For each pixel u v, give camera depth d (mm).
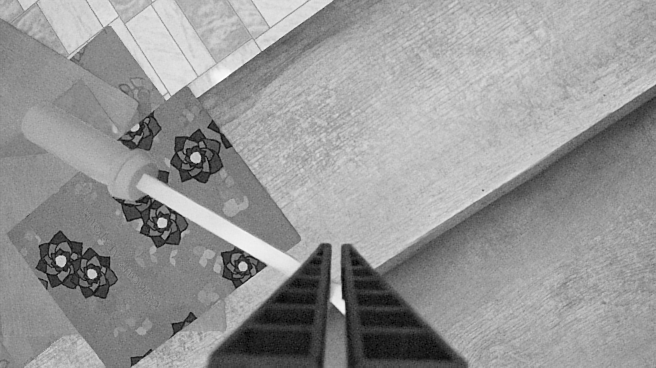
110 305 412
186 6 399
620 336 371
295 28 388
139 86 405
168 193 199
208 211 195
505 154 375
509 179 376
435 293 386
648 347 369
